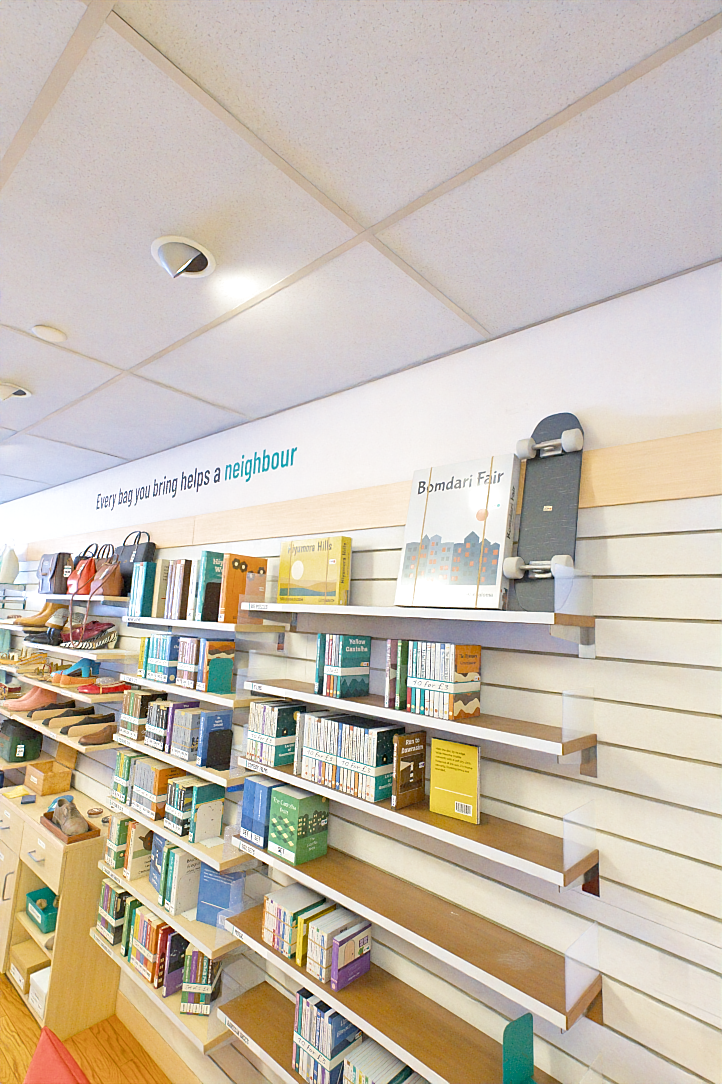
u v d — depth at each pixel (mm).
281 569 2080
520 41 853
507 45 859
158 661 2390
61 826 2632
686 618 1246
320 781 1681
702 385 1302
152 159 1103
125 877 2333
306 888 1852
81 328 1779
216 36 872
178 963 2080
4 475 3913
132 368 2044
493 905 1460
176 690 2236
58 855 2500
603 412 1448
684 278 1362
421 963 1580
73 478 3895
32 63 933
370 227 1247
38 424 2751
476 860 1507
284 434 2364
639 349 1409
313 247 1329
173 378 2117
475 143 1027
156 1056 2349
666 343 1368
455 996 1500
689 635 1237
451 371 1801
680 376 1337
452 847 1559
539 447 1477
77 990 2495
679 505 1284
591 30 835
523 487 1512
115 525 3396
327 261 1371
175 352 1904
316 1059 1565
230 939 1938
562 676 1412
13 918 2773
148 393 2286
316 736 1717
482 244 1289
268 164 1097
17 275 1517
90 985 2535
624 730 1300
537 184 1113
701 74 893
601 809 1313
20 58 926
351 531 1990
